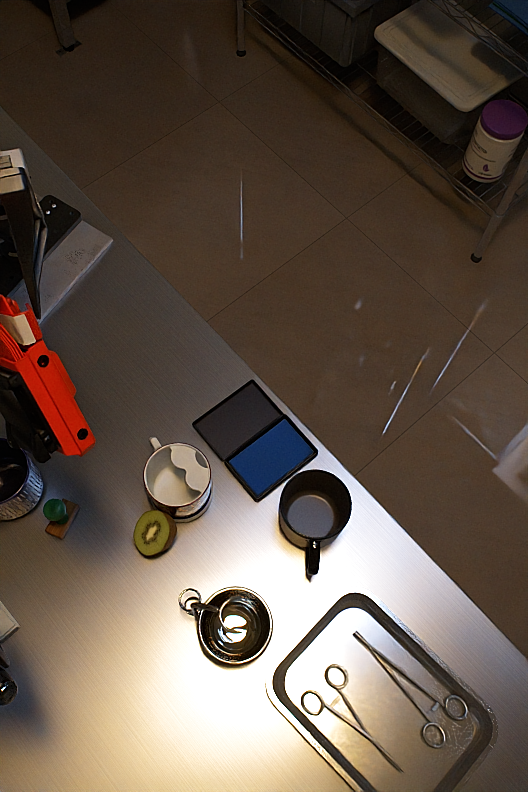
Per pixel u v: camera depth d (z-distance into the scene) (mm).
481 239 2130
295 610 946
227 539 979
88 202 1184
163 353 1083
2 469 997
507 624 1803
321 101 2442
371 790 865
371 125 2408
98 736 882
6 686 586
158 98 2425
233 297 2139
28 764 868
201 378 1069
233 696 904
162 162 2322
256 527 986
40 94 2416
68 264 1128
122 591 948
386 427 1995
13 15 2551
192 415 1046
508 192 1927
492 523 1900
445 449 1976
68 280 1117
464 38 2030
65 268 1125
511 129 1886
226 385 1066
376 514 999
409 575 968
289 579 961
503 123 1892
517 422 2013
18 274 1107
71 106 2400
